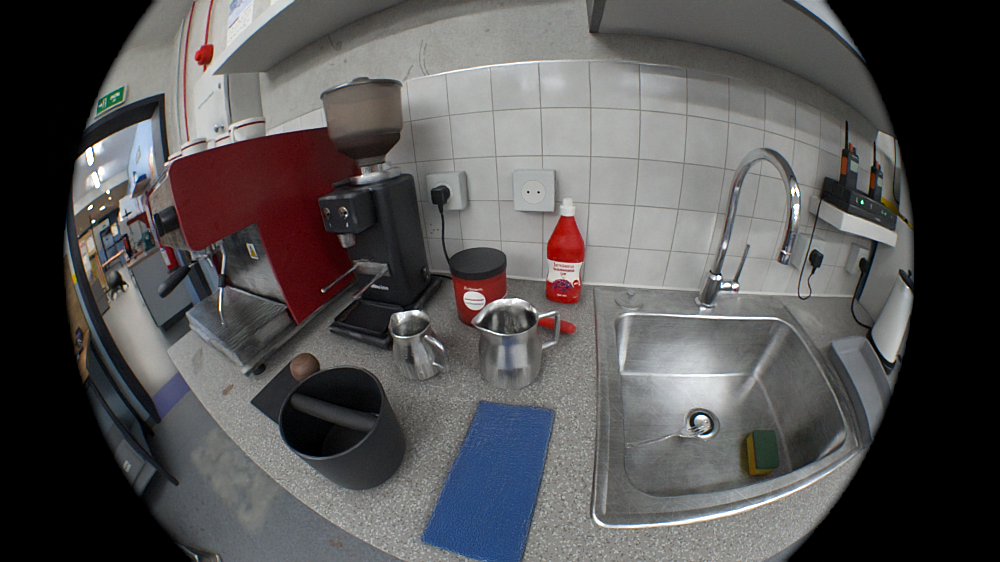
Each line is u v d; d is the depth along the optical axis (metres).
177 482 0.498
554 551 0.178
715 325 0.476
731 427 0.379
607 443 0.290
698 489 0.294
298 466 0.259
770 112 0.341
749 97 0.350
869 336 0.209
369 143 0.433
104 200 2.028
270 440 0.286
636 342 0.547
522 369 0.374
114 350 0.593
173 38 0.615
